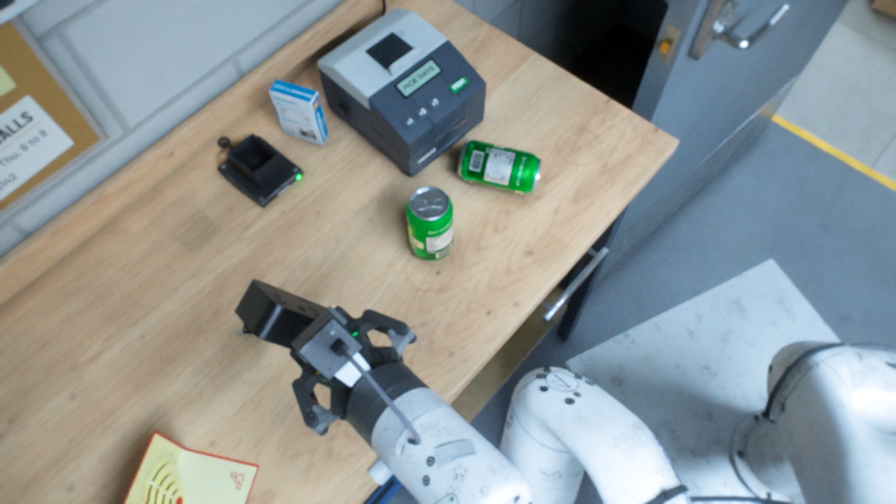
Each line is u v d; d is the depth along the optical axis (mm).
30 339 946
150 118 1000
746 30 1242
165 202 1050
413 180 1068
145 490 789
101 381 917
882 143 2209
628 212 1590
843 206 2097
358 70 1000
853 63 2371
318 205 1047
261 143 1040
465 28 1221
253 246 1013
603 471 477
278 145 1100
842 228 2061
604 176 1070
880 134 2226
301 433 883
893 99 2295
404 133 985
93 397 907
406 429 552
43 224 966
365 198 1052
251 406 900
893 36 2430
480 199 1051
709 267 2001
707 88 1327
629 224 1694
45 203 947
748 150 2198
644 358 909
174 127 1048
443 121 1014
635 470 478
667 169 1572
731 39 1035
